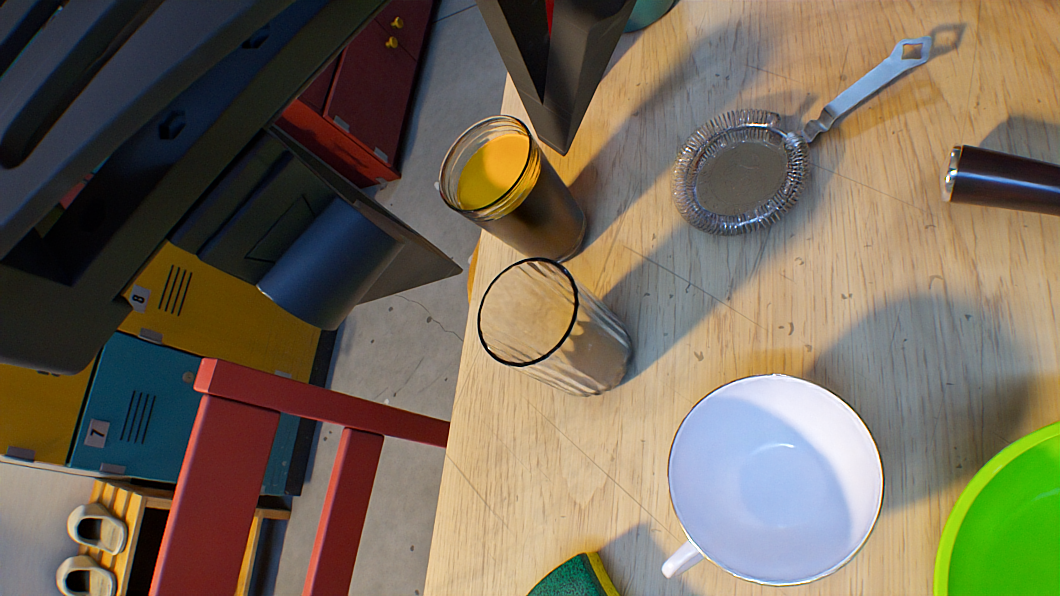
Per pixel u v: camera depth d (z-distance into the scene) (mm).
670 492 278
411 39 1838
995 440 257
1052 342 256
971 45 322
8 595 1140
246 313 1409
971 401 269
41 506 1239
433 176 1708
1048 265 267
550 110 147
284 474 1474
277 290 85
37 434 986
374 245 88
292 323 1527
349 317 1692
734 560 268
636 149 434
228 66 65
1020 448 200
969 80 317
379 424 612
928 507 264
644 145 431
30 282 57
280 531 1545
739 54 413
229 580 482
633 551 335
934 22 340
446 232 1595
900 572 261
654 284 387
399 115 1770
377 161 1707
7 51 56
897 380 292
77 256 63
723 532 288
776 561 269
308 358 1566
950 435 269
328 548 564
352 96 1601
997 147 298
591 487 363
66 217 65
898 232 315
